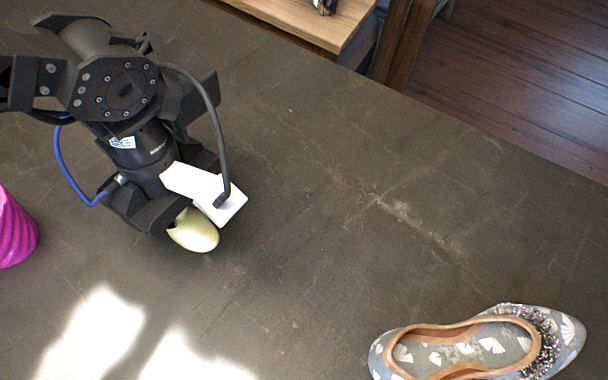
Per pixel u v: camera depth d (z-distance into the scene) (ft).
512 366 1.770
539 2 6.907
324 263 2.024
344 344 1.870
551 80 6.192
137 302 1.892
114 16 2.625
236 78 2.476
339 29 2.858
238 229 2.071
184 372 1.781
